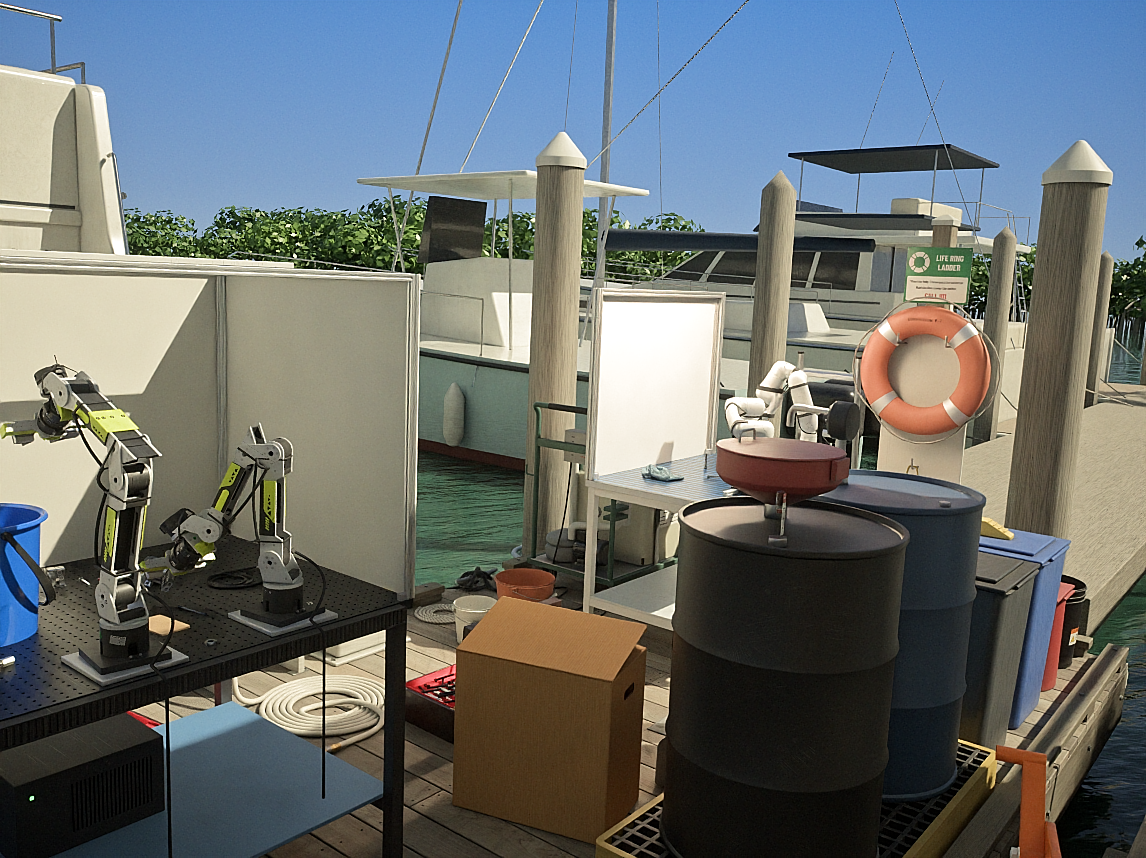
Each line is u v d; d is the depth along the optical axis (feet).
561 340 18.801
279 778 8.757
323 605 7.816
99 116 18.541
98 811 7.712
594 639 9.631
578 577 17.604
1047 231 15.076
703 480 14.337
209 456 9.898
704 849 7.969
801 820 7.643
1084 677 13.257
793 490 8.017
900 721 9.231
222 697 10.183
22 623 7.040
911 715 9.233
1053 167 14.982
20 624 7.024
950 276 14.759
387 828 8.586
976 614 10.642
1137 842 8.818
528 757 9.434
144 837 7.772
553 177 18.354
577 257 18.767
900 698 9.196
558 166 18.311
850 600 7.424
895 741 9.260
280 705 11.812
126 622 6.617
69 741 7.903
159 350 9.349
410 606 8.332
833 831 7.716
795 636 7.426
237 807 8.259
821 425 10.268
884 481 10.430
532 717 9.363
